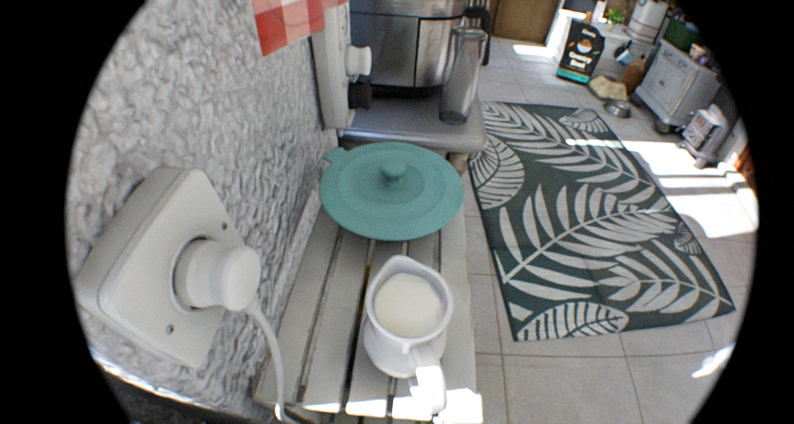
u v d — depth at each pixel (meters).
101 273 0.103
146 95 0.136
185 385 0.182
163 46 0.139
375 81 0.600
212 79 0.187
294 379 0.263
